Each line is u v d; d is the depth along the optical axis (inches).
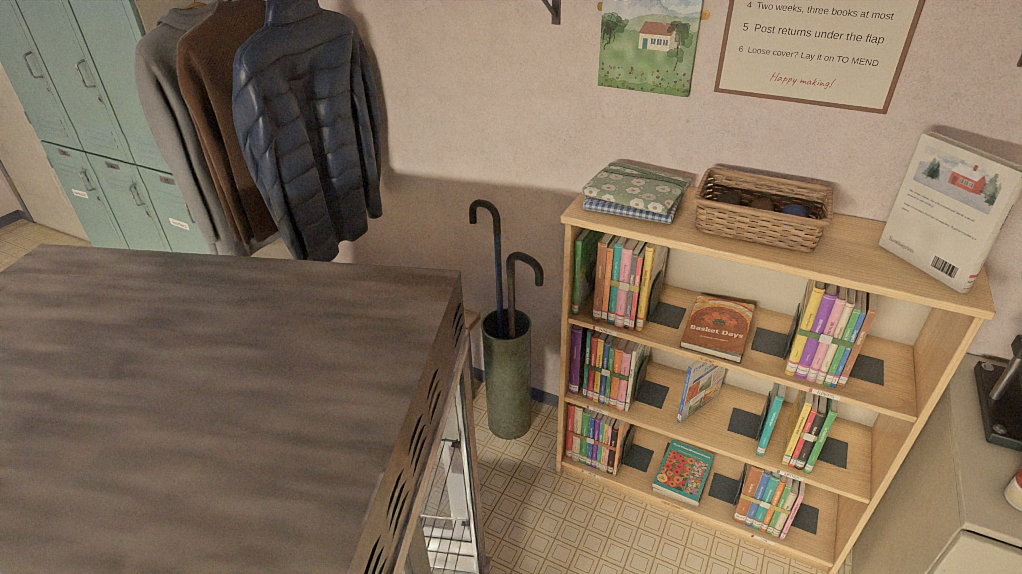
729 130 59.19
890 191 55.47
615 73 60.49
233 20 63.33
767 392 73.71
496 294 80.60
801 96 54.23
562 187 71.71
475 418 92.63
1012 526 44.47
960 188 45.55
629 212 58.01
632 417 71.63
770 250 53.24
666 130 62.11
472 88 69.88
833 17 49.81
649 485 78.69
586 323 66.24
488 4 63.38
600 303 64.81
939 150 46.35
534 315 85.55
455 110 72.63
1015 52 45.83
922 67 49.15
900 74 50.13
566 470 83.87
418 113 75.40
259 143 60.65
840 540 69.28
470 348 89.74
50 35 75.58
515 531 76.97
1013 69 46.45
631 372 68.47
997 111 48.40
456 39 67.35
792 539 71.94
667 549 74.46
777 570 71.86
